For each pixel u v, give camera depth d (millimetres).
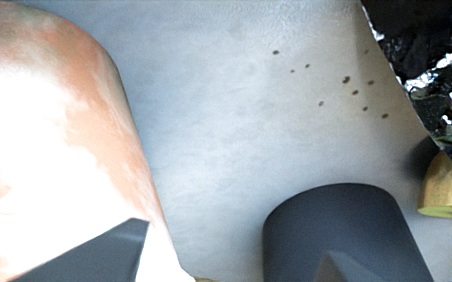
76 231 217
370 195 398
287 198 405
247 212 411
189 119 352
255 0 305
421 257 389
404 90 271
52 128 251
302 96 349
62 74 274
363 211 388
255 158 378
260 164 382
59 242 213
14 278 51
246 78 337
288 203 403
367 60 336
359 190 398
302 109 355
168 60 324
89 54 295
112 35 311
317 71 338
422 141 382
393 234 384
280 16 312
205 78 334
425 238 448
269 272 395
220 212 408
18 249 207
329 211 389
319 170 390
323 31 321
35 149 241
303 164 385
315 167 388
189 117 351
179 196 394
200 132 359
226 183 390
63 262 56
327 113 359
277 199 405
